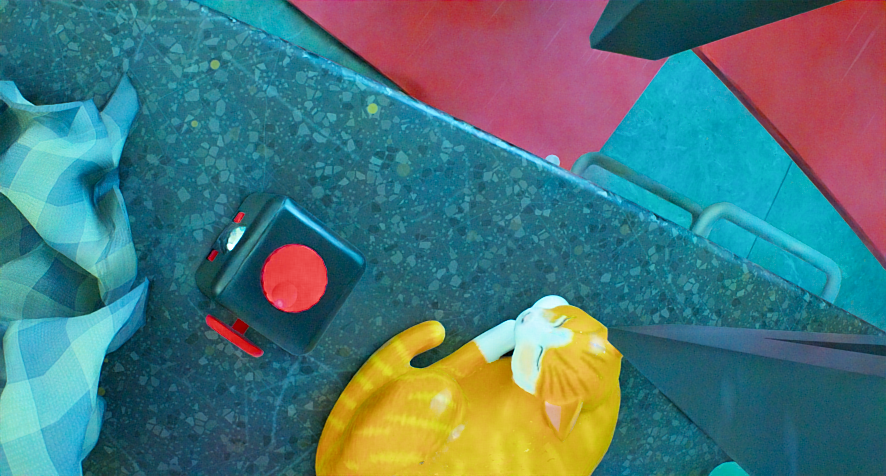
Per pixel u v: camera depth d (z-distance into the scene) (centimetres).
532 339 25.7
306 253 21.7
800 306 31.9
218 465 26.1
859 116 45.7
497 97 111.4
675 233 29.1
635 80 116.9
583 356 24.9
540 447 24.8
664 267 29.3
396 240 26.0
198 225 24.0
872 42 44.7
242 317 21.4
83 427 18.7
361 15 103.2
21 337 19.3
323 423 26.9
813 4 8.8
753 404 6.9
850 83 44.8
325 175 24.8
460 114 110.5
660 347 8.4
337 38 103.1
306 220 21.8
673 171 124.1
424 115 25.3
